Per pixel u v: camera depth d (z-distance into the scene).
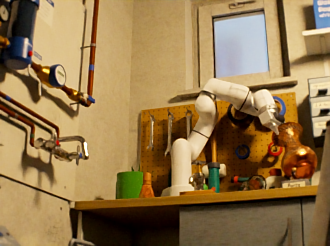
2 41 1.463
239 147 2.198
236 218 1.666
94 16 2.096
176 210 1.846
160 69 2.550
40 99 1.755
